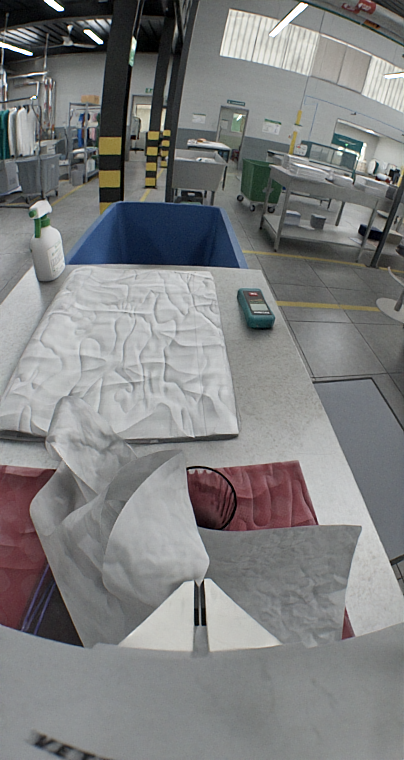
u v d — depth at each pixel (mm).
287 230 3401
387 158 12711
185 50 1694
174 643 58
